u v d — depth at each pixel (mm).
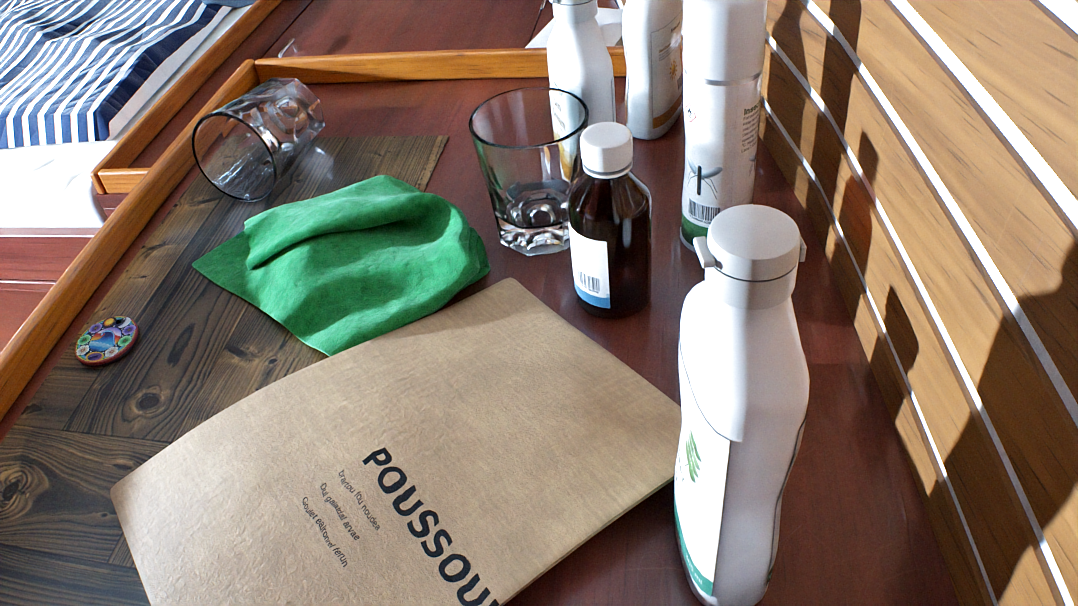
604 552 414
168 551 422
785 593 386
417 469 428
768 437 286
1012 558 316
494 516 407
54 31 1371
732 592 365
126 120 1163
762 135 680
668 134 703
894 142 420
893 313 444
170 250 643
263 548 411
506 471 424
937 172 370
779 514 338
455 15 1338
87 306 604
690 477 350
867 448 444
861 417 461
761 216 273
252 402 486
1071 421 274
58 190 1083
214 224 663
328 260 579
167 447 474
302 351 541
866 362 491
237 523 422
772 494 318
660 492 438
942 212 369
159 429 500
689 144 533
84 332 569
